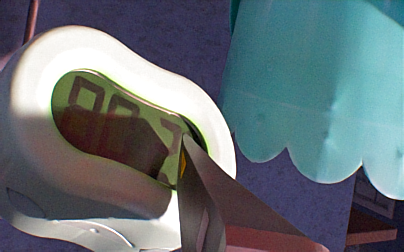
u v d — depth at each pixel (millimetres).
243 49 296
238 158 571
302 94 258
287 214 631
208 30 519
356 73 246
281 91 265
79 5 440
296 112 260
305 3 259
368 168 247
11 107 154
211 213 124
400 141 245
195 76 520
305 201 645
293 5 264
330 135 251
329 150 252
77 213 168
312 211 656
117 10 460
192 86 201
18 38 417
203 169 146
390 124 244
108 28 459
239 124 288
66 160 157
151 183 173
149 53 486
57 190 156
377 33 243
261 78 276
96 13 450
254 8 290
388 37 243
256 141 275
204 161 154
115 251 196
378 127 245
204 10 512
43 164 153
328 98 251
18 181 160
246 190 136
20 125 152
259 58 279
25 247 452
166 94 192
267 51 275
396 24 242
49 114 160
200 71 522
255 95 278
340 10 249
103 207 166
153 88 189
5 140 156
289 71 263
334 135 251
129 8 467
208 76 529
